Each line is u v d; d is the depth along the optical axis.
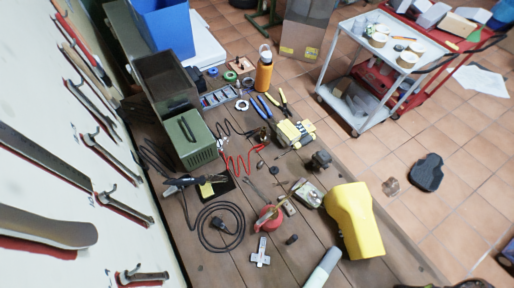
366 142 2.023
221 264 0.680
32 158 0.202
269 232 0.734
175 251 0.749
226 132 0.941
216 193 0.788
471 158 1.974
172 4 1.226
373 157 1.941
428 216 1.683
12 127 0.196
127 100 1.015
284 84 2.386
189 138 0.772
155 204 0.802
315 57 2.510
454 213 1.702
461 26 1.555
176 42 1.138
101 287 0.213
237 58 1.127
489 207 1.739
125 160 0.523
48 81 0.325
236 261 0.686
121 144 0.561
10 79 0.236
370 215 0.666
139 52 1.276
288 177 0.842
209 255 0.691
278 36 2.851
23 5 0.377
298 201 0.794
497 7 3.005
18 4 0.358
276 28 2.946
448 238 1.603
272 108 1.022
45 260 0.166
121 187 0.405
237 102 1.018
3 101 0.208
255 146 0.893
